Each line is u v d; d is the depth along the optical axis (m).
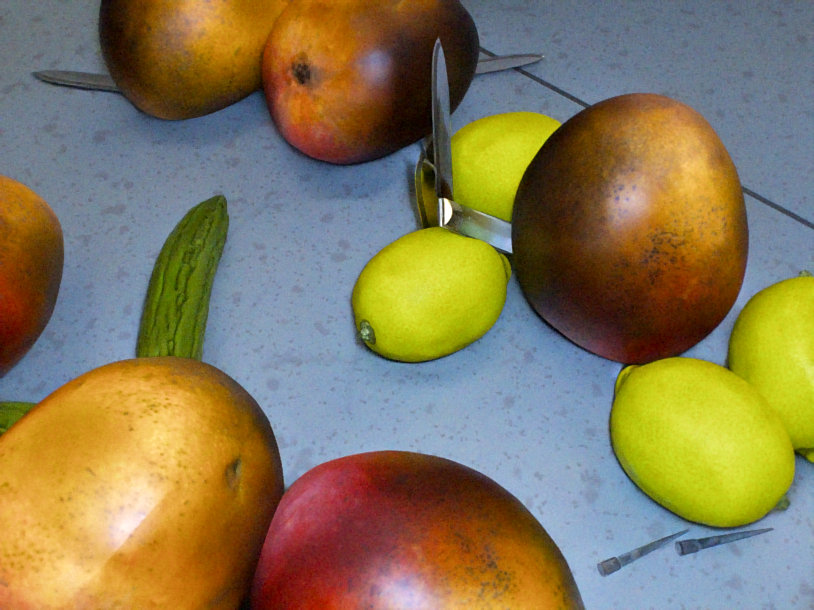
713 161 0.402
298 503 0.334
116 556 0.287
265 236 0.545
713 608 0.405
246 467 0.329
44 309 0.448
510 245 0.481
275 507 0.344
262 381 0.483
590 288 0.418
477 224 0.456
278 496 0.348
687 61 0.638
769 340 0.416
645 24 0.664
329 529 0.318
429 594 0.300
